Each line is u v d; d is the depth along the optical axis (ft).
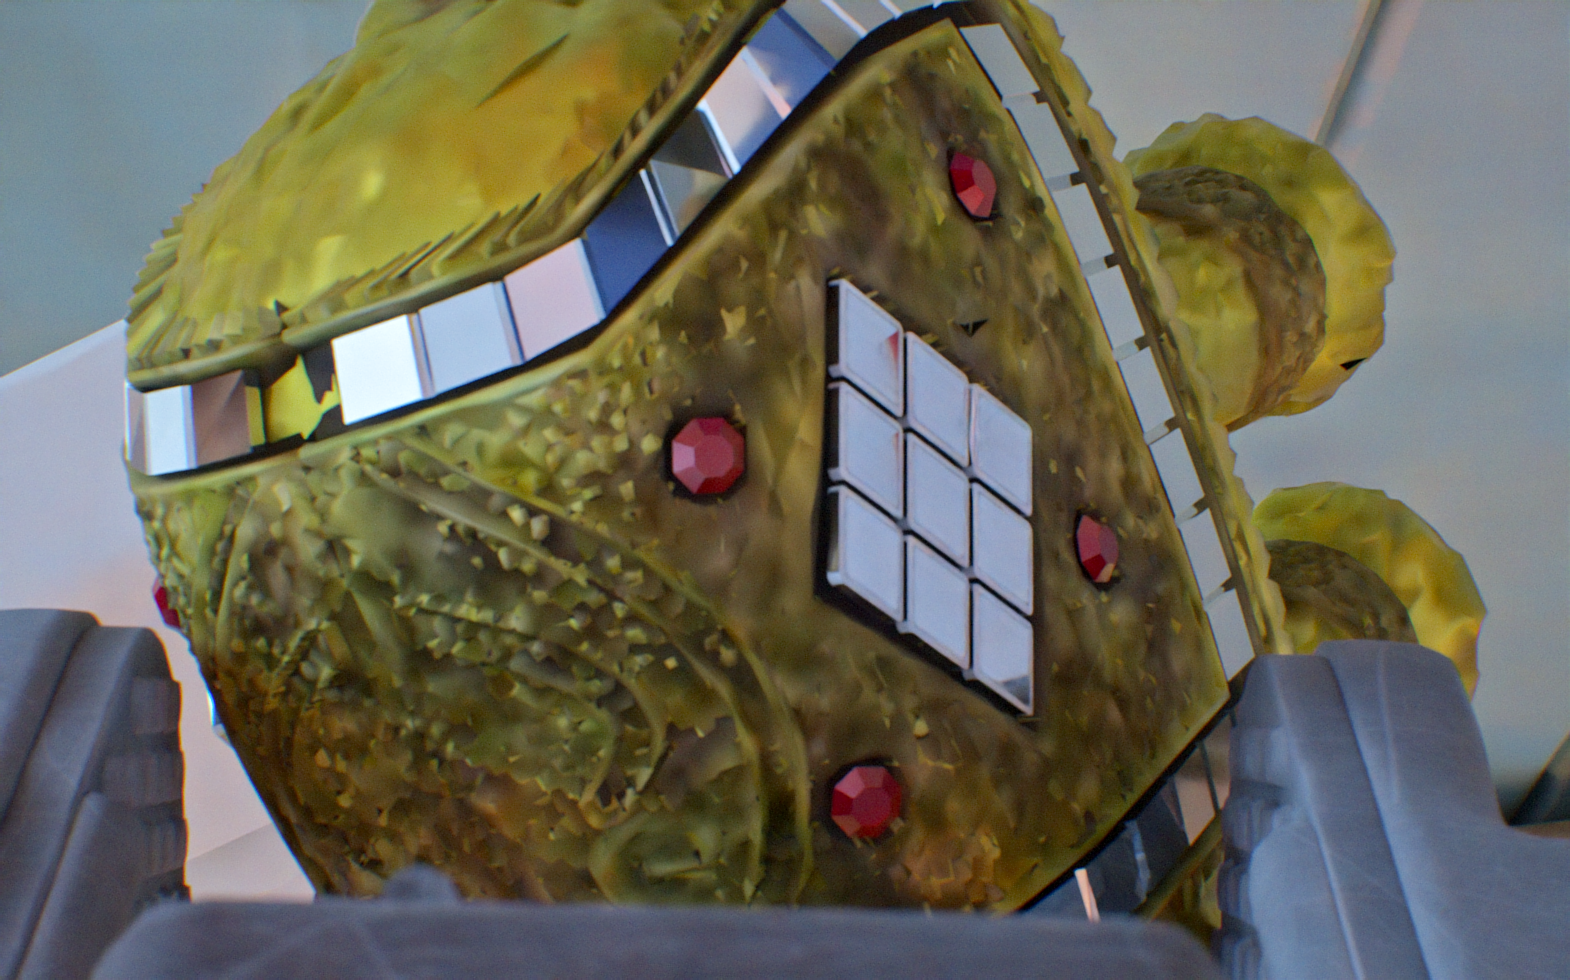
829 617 0.597
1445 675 0.610
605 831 0.605
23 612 0.615
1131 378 0.673
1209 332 0.723
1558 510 1.632
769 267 0.595
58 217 1.231
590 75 0.608
